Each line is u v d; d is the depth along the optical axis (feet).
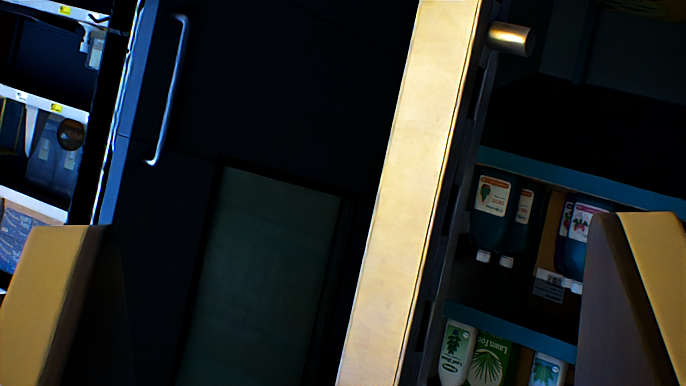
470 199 12.340
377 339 1.814
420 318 1.804
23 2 15.886
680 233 0.311
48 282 0.302
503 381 10.826
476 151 1.850
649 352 0.272
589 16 12.642
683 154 12.090
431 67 1.808
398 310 1.798
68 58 17.267
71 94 17.154
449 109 1.783
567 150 12.691
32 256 0.312
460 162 1.814
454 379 10.539
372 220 1.841
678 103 12.173
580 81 12.626
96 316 0.308
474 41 1.774
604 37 12.706
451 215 1.835
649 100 12.352
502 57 12.308
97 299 0.310
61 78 17.308
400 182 1.819
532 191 10.879
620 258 0.303
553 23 13.063
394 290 1.806
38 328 0.286
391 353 1.798
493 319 10.208
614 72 12.602
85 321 0.295
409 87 1.827
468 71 1.776
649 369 0.269
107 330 0.322
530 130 13.090
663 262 0.301
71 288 0.299
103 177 8.118
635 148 12.385
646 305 0.286
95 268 0.308
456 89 1.780
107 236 0.324
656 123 12.284
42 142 16.482
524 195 10.905
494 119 12.437
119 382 0.337
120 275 0.341
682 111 12.141
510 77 12.556
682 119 12.133
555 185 10.183
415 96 1.819
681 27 12.236
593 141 12.657
